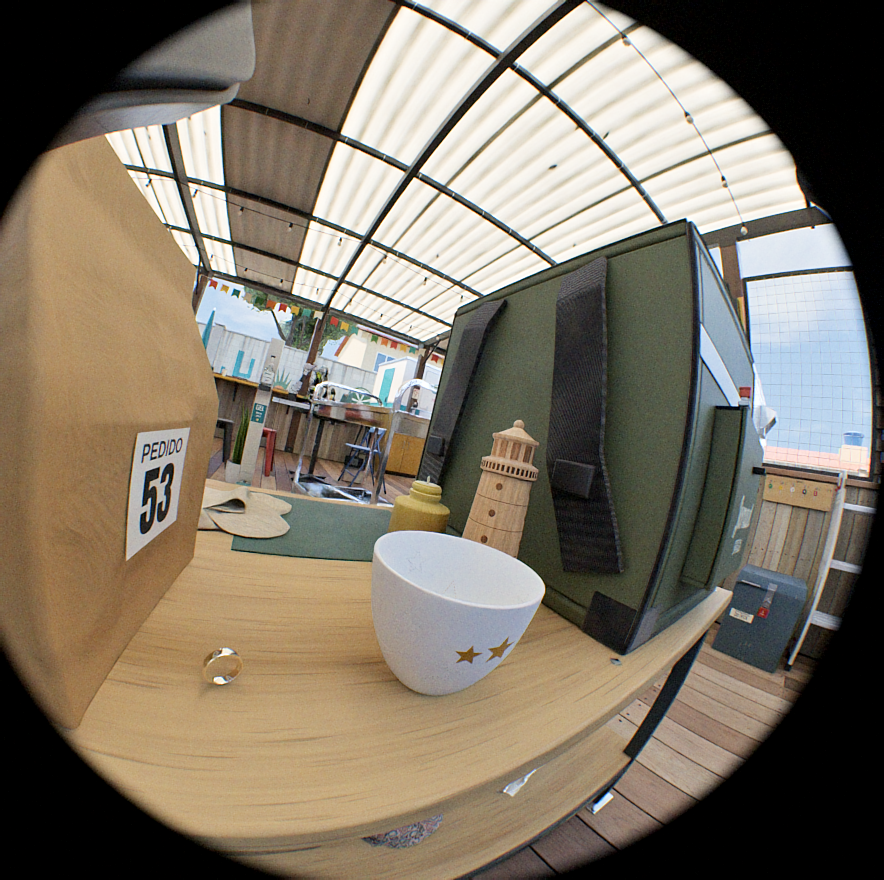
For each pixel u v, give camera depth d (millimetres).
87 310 76
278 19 829
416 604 126
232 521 303
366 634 192
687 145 1148
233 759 76
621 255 280
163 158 1953
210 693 104
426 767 96
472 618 120
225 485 444
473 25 883
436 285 3961
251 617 174
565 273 356
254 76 1263
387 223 2897
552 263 2831
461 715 132
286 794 68
